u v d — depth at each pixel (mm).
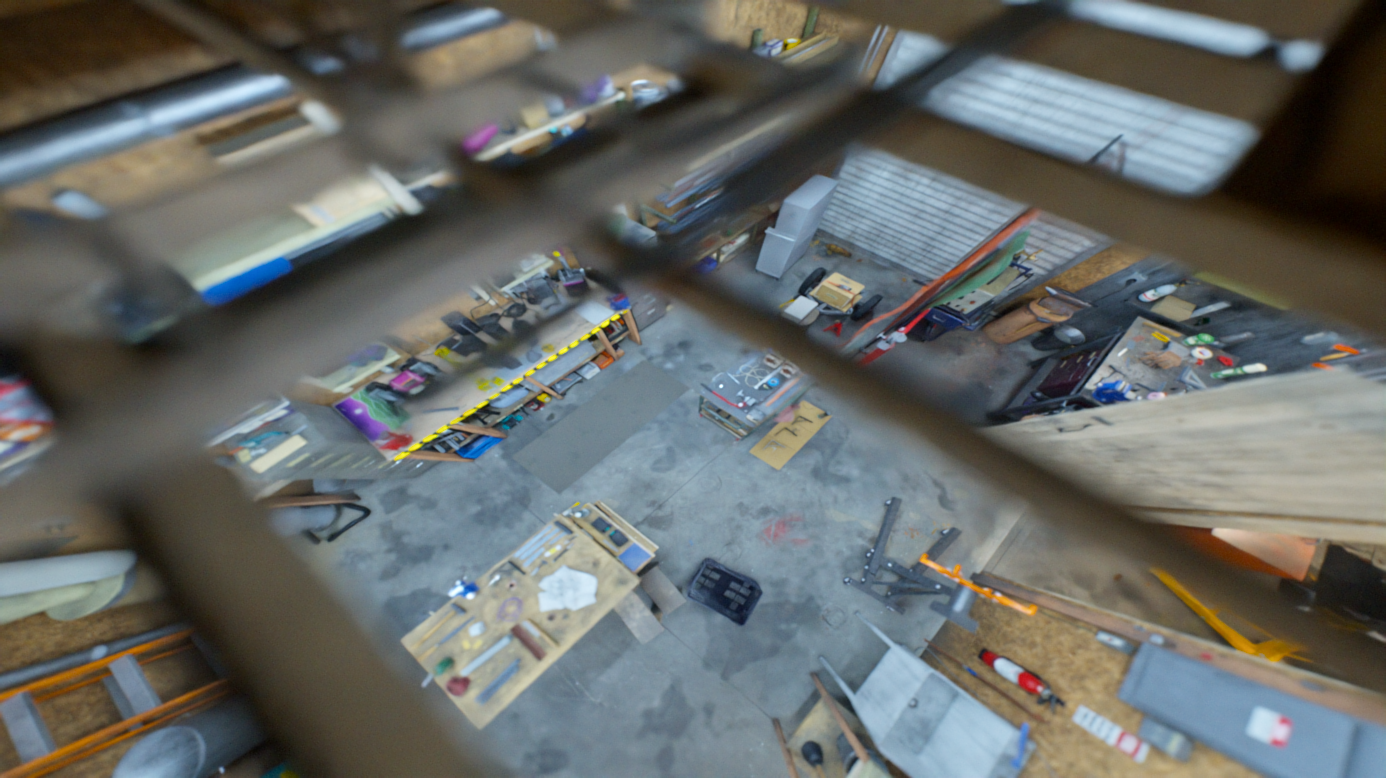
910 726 1864
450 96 441
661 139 381
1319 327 2308
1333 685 296
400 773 235
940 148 550
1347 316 444
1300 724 1117
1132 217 485
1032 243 2920
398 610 2543
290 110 1265
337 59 459
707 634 2480
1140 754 1370
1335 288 430
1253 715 1193
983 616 2326
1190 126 1974
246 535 316
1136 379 2373
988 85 2310
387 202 1469
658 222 3195
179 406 264
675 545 2727
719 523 2795
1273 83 598
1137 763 1357
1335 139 432
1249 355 2517
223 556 288
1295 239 407
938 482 2932
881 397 342
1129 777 1343
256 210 404
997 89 2304
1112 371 2399
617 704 2315
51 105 975
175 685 2169
